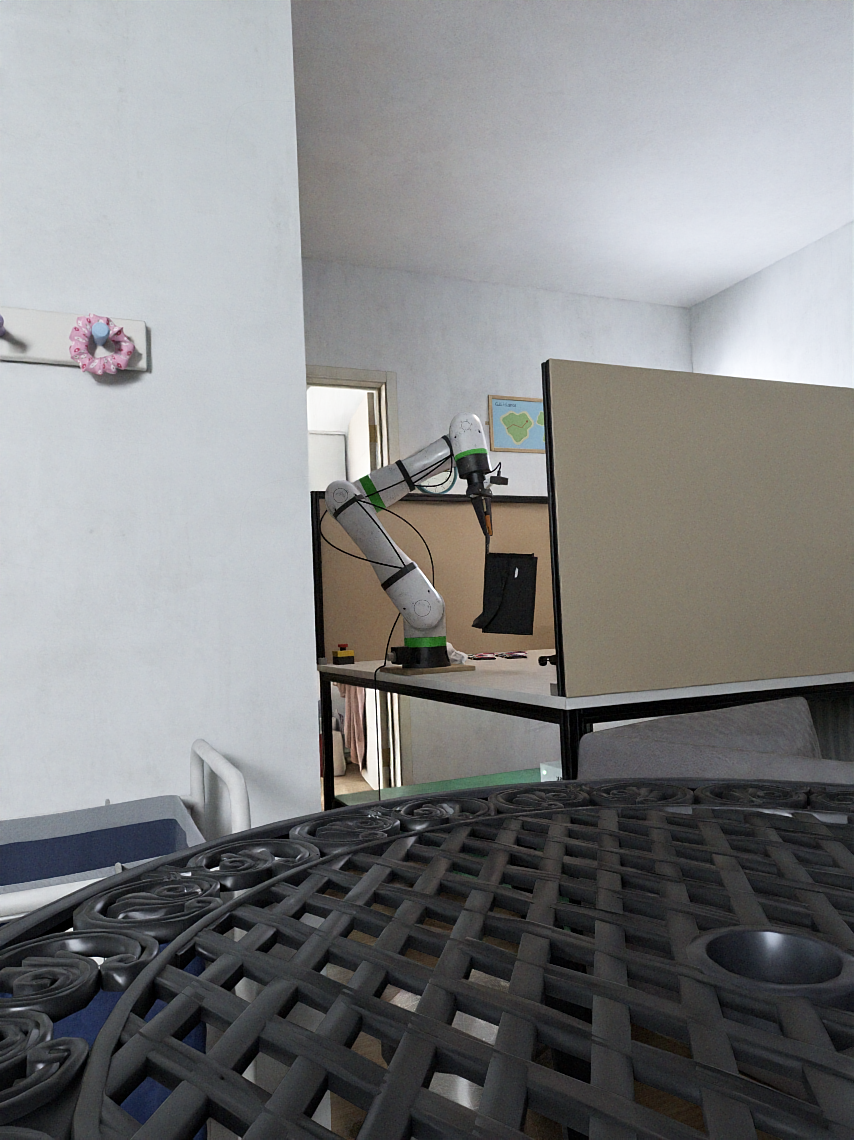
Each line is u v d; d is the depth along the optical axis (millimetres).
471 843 653
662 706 1789
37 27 1177
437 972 422
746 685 1867
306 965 439
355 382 4071
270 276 1284
